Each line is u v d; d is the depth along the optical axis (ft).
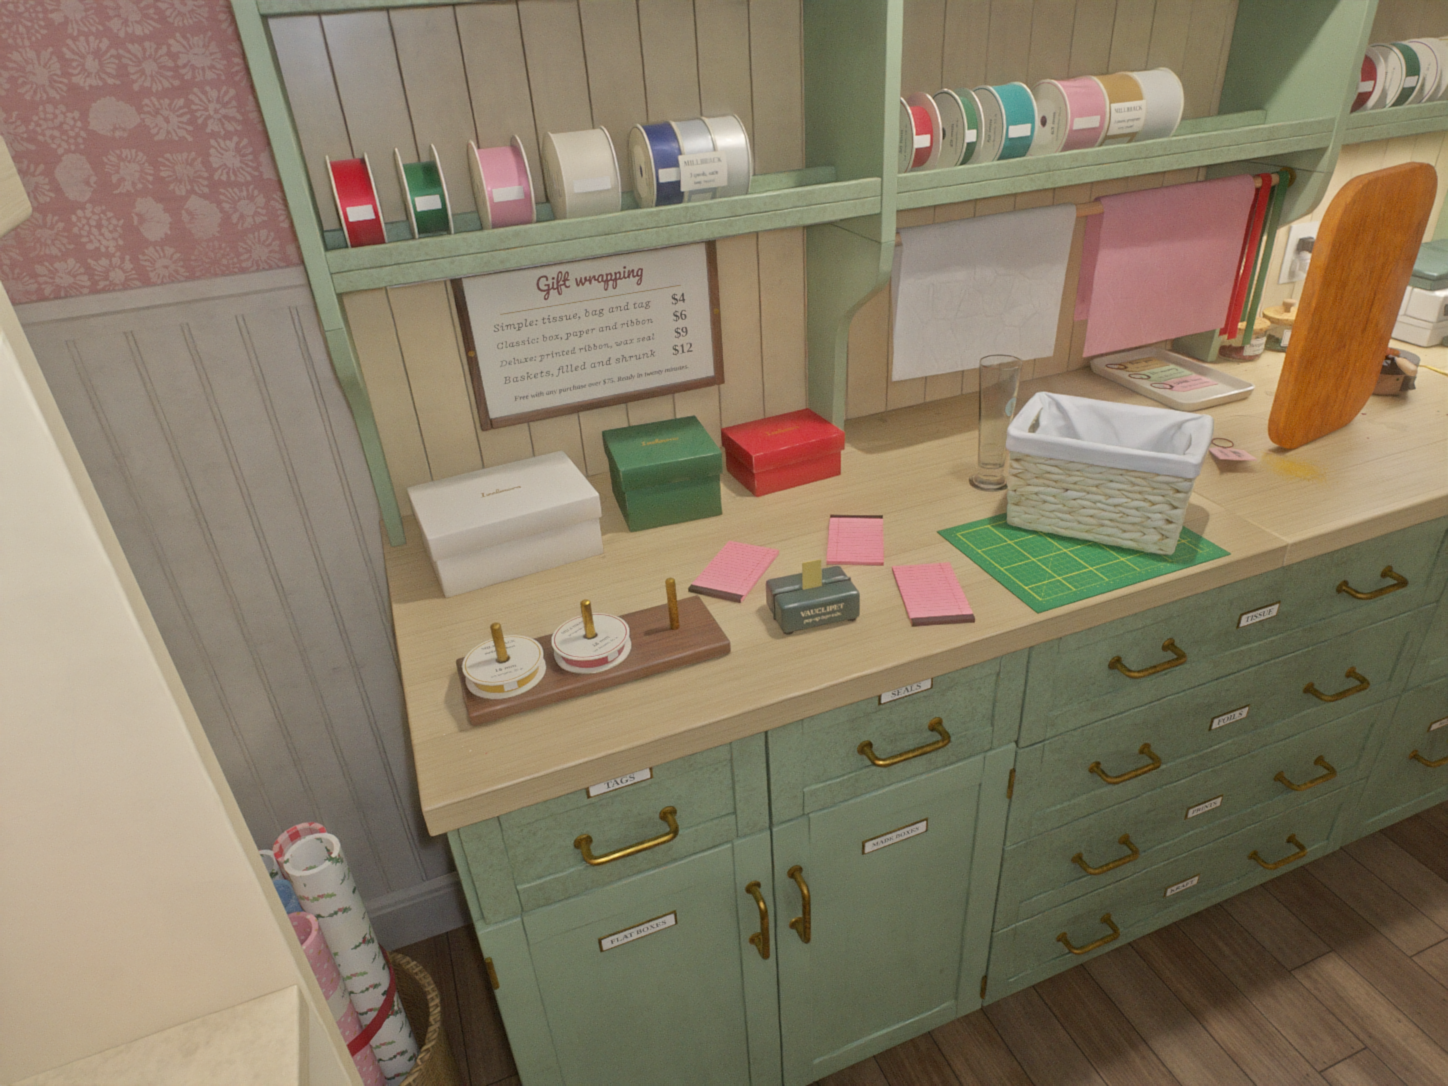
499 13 3.834
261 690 4.862
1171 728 4.510
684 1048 4.236
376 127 3.858
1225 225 4.977
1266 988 5.419
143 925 1.331
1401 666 5.028
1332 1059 5.050
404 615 3.912
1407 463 4.553
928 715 3.800
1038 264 4.662
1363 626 4.729
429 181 3.452
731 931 3.972
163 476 4.209
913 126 3.985
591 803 3.315
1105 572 3.872
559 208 3.737
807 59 4.326
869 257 4.222
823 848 3.944
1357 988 5.387
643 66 4.134
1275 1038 5.166
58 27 3.389
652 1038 4.113
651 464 4.253
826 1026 4.593
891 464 4.871
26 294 3.720
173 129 3.651
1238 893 5.566
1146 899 5.214
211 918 1.368
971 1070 5.111
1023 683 3.900
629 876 3.582
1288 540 4.019
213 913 1.366
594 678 3.365
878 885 4.212
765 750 3.573
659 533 4.386
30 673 1.113
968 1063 5.145
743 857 3.750
